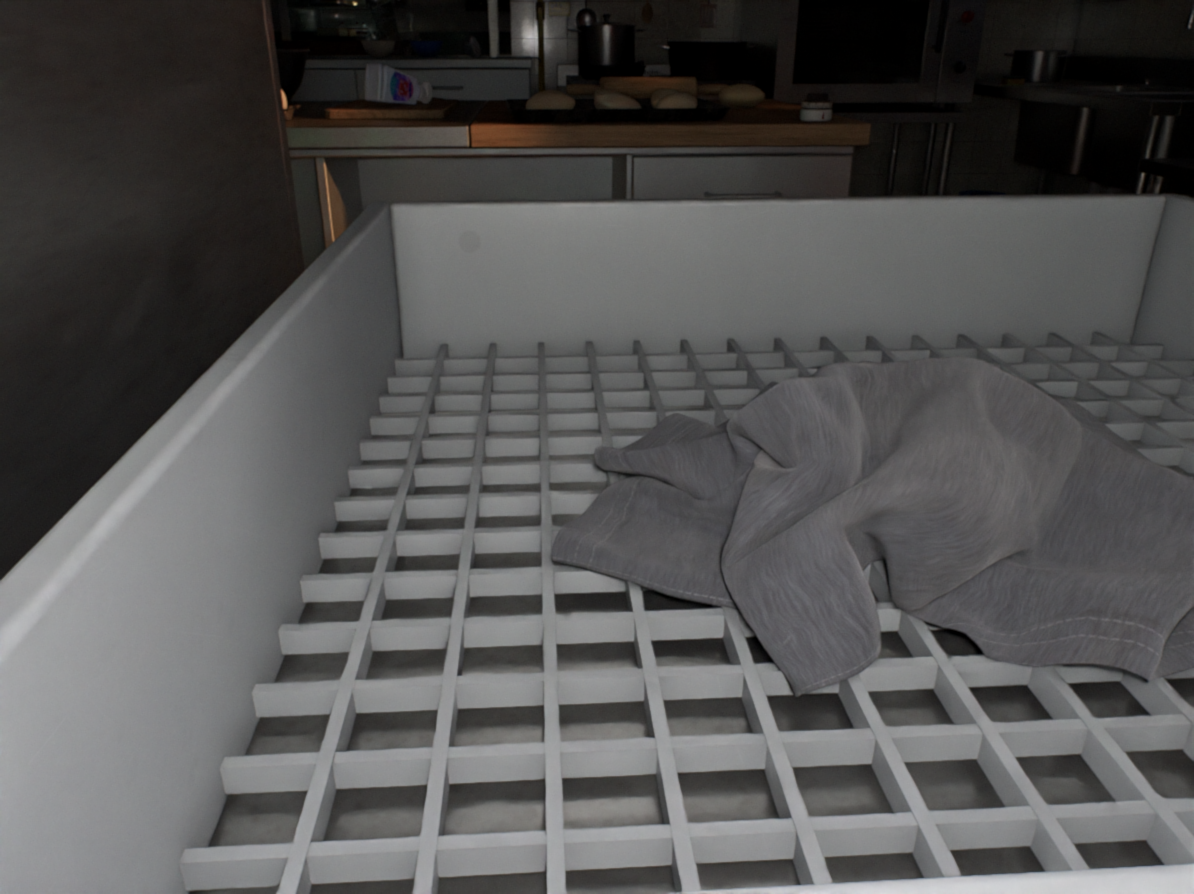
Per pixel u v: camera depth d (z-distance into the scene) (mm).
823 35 3490
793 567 275
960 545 280
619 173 1934
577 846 217
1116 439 398
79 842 167
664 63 4144
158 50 388
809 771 255
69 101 313
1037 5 4146
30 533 283
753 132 1741
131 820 187
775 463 320
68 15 314
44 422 292
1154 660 261
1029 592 296
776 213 548
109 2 344
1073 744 254
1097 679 284
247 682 262
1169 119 2780
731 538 301
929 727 252
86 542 175
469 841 216
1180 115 2710
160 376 382
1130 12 3817
